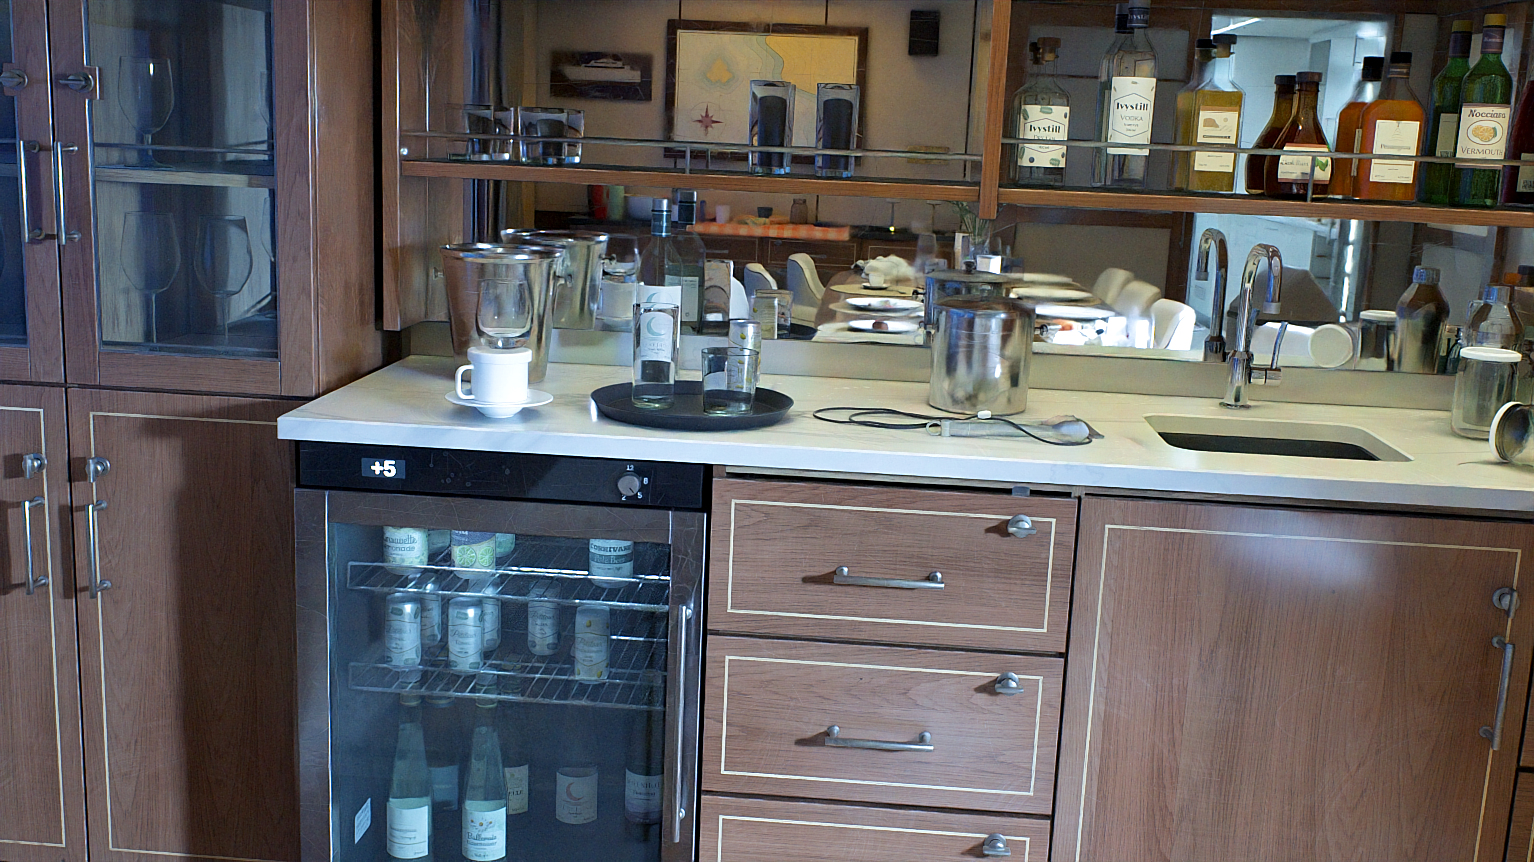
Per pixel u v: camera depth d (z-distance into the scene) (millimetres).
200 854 2438
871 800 2143
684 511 2084
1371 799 2089
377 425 2070
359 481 2113
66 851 2454
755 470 2086
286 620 2349
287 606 2345
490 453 2091
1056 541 2052
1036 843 2137
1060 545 2053
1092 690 2088
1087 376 2584
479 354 2103
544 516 2099
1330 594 2039
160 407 2298
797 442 2060
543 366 2443
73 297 2275
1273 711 2075
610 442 2051
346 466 2110
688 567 2097
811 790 2147
